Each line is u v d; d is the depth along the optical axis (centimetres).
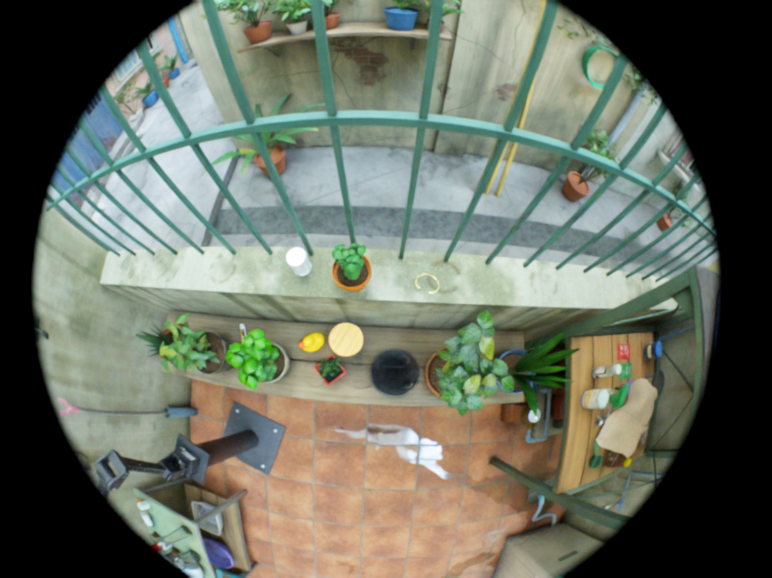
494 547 124.9
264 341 79.9
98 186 42.3
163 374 133.3
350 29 108.9
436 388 93.7
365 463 150.5
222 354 98.6
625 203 220.9
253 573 114.1
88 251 74.2
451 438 154.3
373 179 219.8
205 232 197.6
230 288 82.6
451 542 129.7
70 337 61.7
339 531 134.5
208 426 154.6
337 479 147.0
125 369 99.9
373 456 151.8
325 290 82.2
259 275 83.7
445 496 142.2
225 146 224.8
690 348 65.1
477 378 61.1
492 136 37.2
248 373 78.2
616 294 81.0
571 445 79.2
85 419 60.3
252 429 154.4
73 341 63.6
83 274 72.0
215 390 162.3
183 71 307.2
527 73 24.8
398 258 84.9
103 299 86.8
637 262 199.3
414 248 201.7
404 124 37.3
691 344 64.8
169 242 195.3
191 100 262.1
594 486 111.7
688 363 64.5
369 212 210.1
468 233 204.8
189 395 158.8
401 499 142.5
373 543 131.4
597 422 80.9
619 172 36.0
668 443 60.4
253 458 148.5
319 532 133.8
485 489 142.4
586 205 49.2
